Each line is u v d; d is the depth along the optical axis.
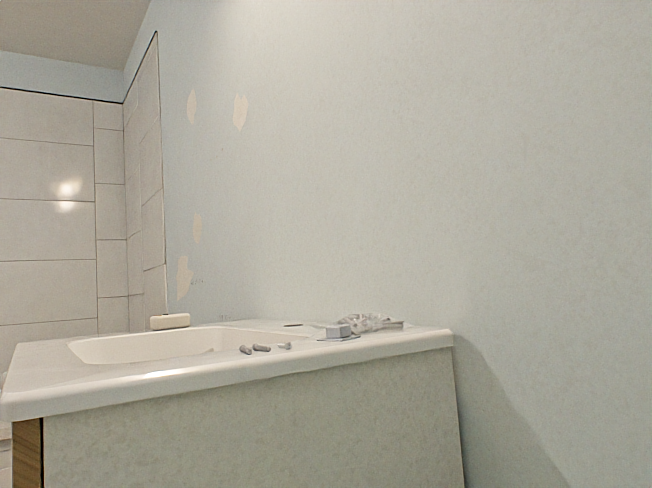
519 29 0.537
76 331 2.423
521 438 0.537
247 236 1.200
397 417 0.556
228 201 1.311
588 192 0.472
